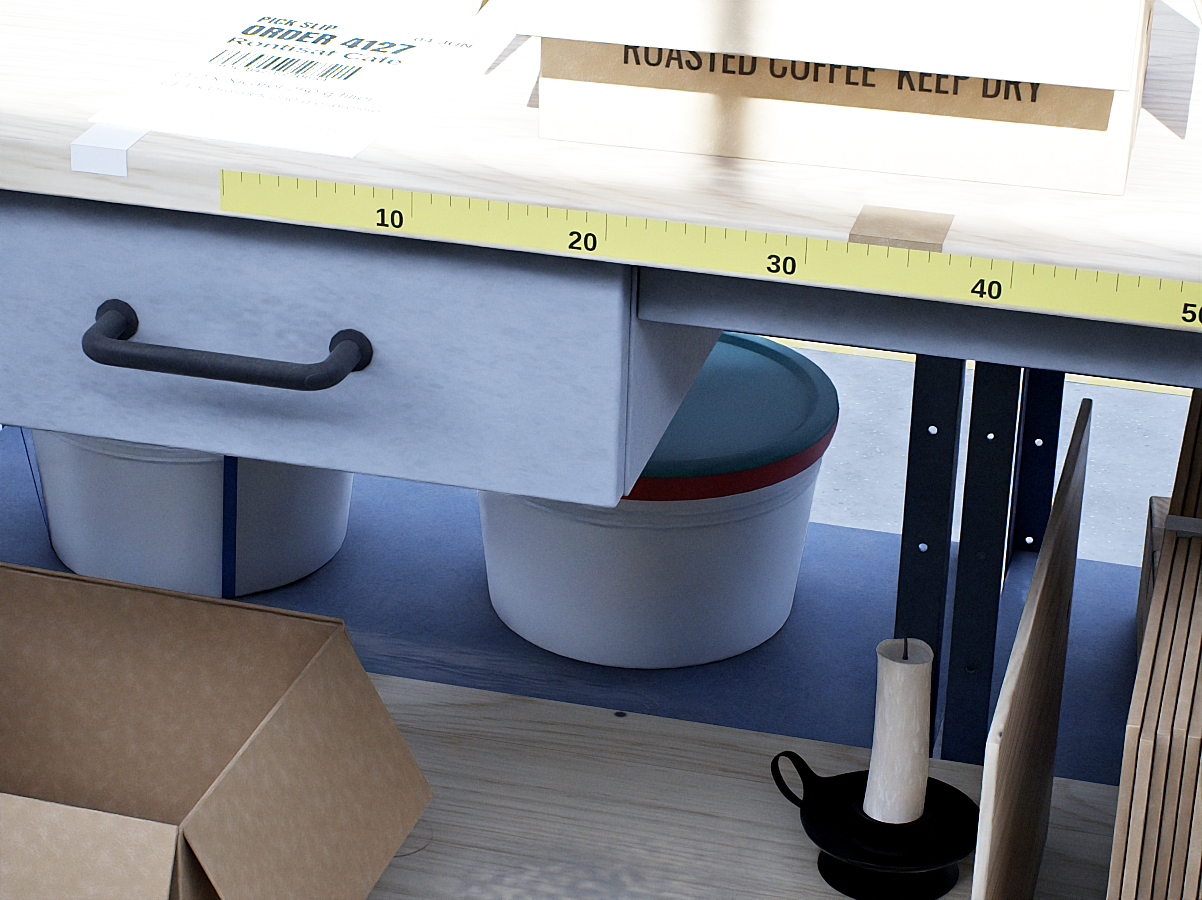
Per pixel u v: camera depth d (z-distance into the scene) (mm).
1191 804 1656
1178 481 1925
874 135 1533
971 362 3625
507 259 1541
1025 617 1838
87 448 2640
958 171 1531
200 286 1592
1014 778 1851
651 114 1554
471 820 2289
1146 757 1639
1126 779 1656
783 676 2607
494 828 2279
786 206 1492
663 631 2589
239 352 1602
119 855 1898
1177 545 1850
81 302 1613
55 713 2242
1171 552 1833
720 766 2371
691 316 1556
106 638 2202
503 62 1689
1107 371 1511
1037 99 1508
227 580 2691
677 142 1558
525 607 2629
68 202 1591
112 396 1632
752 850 2262
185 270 1590
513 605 2644
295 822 2005
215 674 2187
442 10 1776
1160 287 1431
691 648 2605
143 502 2648
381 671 2595
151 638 2191
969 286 1455
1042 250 1447
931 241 1453
